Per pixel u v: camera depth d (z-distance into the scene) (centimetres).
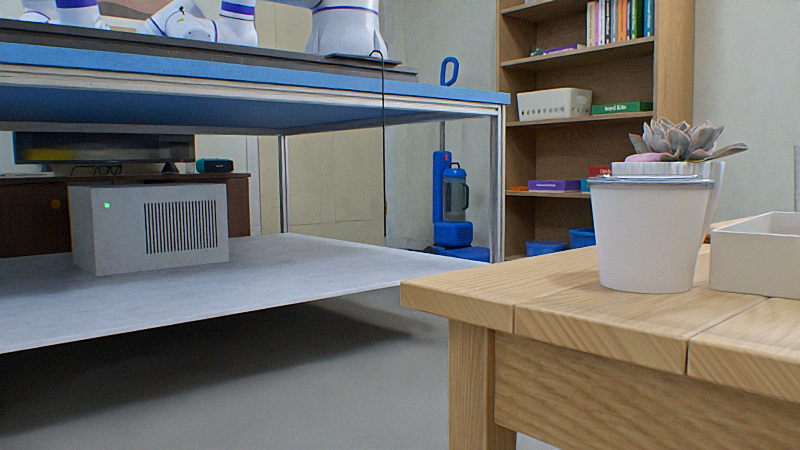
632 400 40.7
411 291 51.0
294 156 327.9
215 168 266.3
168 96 139.2
